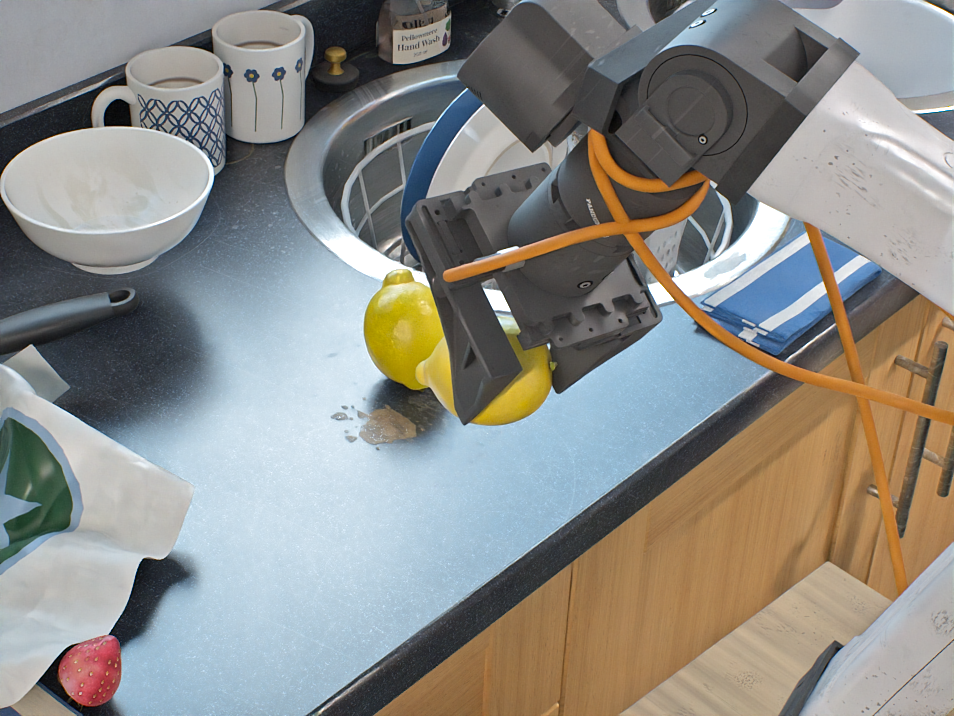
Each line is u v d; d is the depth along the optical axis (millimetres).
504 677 1280
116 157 1437
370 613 1140
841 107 782
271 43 1639
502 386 938
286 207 1533
